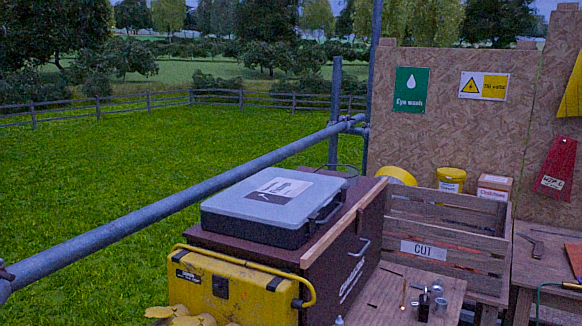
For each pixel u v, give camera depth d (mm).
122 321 6552
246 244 982
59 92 24318
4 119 21055
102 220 10023
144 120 21765
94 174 13183
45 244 8815
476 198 1768
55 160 14551
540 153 1975
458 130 2106
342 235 1096
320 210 1060
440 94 2104
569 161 1899
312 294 878
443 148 2156
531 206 2042
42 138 17481
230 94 27584
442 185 2067
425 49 2088
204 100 29556
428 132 2170
